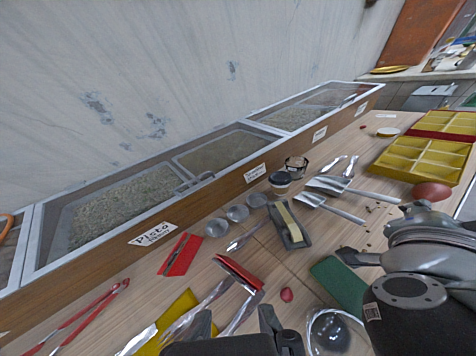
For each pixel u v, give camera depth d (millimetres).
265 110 658
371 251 294
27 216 340
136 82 384
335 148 586
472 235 106
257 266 312
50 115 332
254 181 486
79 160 412
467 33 2534
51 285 265
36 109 316
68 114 347
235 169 384
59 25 274
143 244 344
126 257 339
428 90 799
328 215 371
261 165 447
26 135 329
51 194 420
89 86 340
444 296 59
